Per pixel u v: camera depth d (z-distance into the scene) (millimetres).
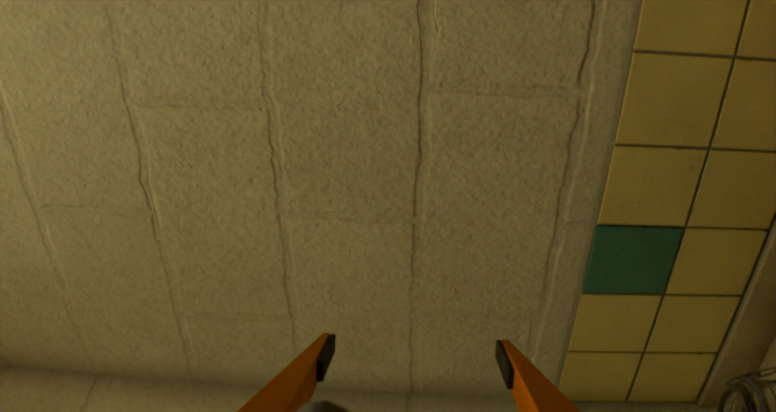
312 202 740
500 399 912
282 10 614
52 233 792
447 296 809
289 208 747
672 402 898
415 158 699
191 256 798
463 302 813
